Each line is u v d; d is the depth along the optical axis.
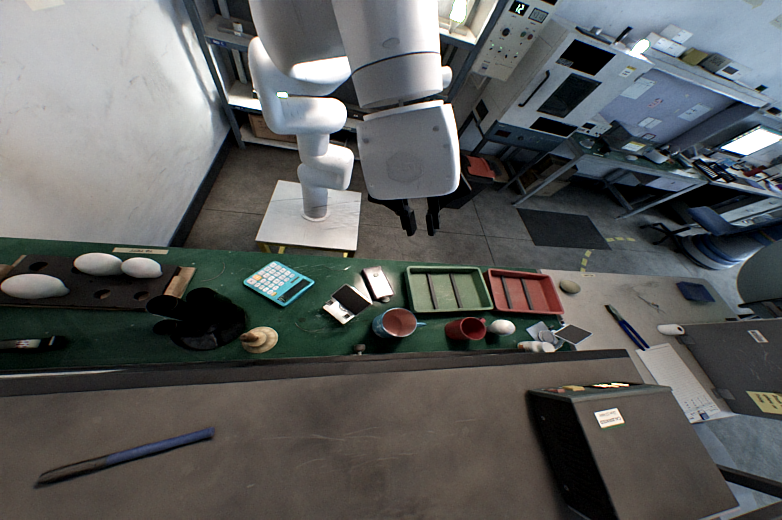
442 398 0.351
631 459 0.293
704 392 0.868
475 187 1.877
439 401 0.348
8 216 0.638
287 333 0.634
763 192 2.466
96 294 0.558
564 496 0.311
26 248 0.592
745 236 2.470
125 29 0.917
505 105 1.650
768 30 1.617
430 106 0.198
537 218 2.454
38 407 0.250
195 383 0.291
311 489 0.267
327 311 0.692
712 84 1.746
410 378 0.355
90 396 0.263
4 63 0.601
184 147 1.346
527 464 0.332
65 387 0.262
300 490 0.264
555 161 2.323
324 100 0.497
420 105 0.194
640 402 0.338
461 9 1.206
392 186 0.257
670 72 1.658
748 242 2.456
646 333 0.960
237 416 0.284
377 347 0.672
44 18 0.670
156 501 0.236
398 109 0.195
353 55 0.182
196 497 0.243
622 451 0.295
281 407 0.299
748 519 0.347
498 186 2.602
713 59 1.718
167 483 0.244
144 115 1.048
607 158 1.876
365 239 1.770
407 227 0.308
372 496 0.276
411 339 0.709
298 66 0.291
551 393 0.342
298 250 1.584
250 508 0.248
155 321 0.577
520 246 2.159
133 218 1.046
